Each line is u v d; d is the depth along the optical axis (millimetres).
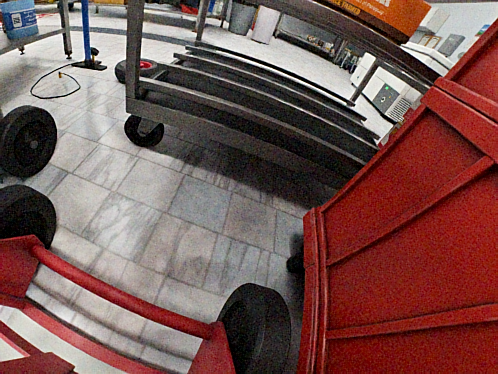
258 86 643
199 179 607
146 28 2022
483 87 88
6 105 741
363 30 215
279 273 450
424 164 149
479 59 89
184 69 535
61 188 518
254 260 467
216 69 682
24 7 712
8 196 270
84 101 804
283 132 422
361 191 254
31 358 116
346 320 189
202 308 384
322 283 259
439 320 85
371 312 159
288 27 3842
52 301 344
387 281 157
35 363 112
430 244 121
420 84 363
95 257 421
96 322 337
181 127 478
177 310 376
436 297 98
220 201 567
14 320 297
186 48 739
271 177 662
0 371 75
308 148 441
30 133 460
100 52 1263
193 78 586
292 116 538
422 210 136
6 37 836
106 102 814
